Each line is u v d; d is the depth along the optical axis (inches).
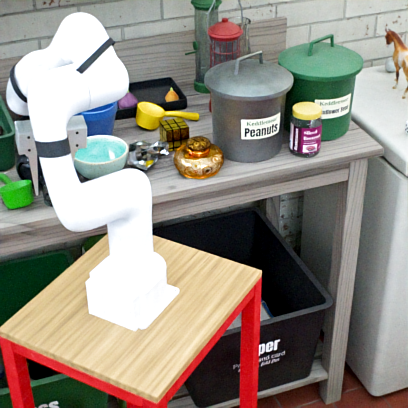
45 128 51.41
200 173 71.78
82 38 53.03
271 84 71.17
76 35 53.12
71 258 93.63
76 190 52.88
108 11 84.37
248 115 71.90
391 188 81.39
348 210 81.00
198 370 85.16
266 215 101.63
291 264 93.86
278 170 73.76
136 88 87.52
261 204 102.27
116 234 57.05
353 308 95.00
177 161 72.38
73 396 80.47
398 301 87.57
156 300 59.65
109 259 61.23
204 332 58.67
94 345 57.67
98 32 53.51
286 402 96.37
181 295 62.21
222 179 72.43
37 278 95.12
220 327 60.23
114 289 58.23
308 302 91.08
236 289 62.73
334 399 95.97
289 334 87.03
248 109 71.56
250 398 71.20
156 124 79.71
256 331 67.45
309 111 73.38
